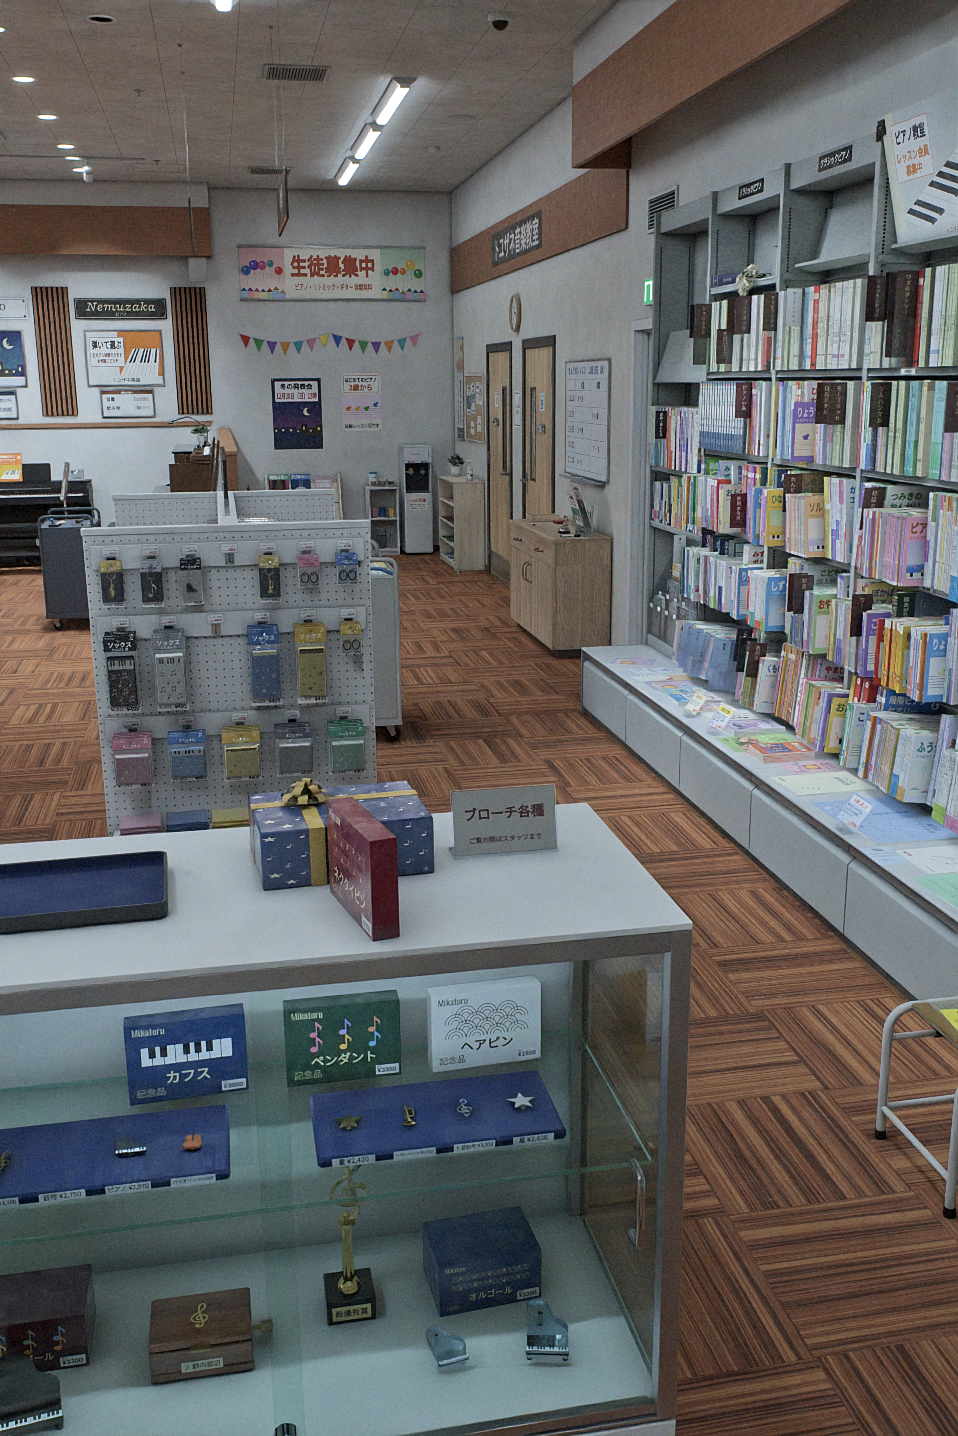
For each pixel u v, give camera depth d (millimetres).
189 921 1405
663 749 5989
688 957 1399
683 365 6570
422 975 1343
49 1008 1273
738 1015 3838
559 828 1685
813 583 5029
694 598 6191
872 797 4620
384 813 1531
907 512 4387
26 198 12471
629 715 6474
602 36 7065
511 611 9922
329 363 13726
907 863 3991
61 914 1381
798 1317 2603
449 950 1342
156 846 1633
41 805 5811
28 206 12485
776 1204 2959
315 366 13706
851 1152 3155
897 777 4352
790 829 4656
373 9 6876
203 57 7858
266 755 4091
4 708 7558
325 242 13425
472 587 11818
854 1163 3111
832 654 4853
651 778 6122
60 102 9076
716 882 4852
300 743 3988
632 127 6644
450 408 14086
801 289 5054
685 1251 2803
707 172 6644
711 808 5424
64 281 13036
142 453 13582
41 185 12468
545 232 9803
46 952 1331
